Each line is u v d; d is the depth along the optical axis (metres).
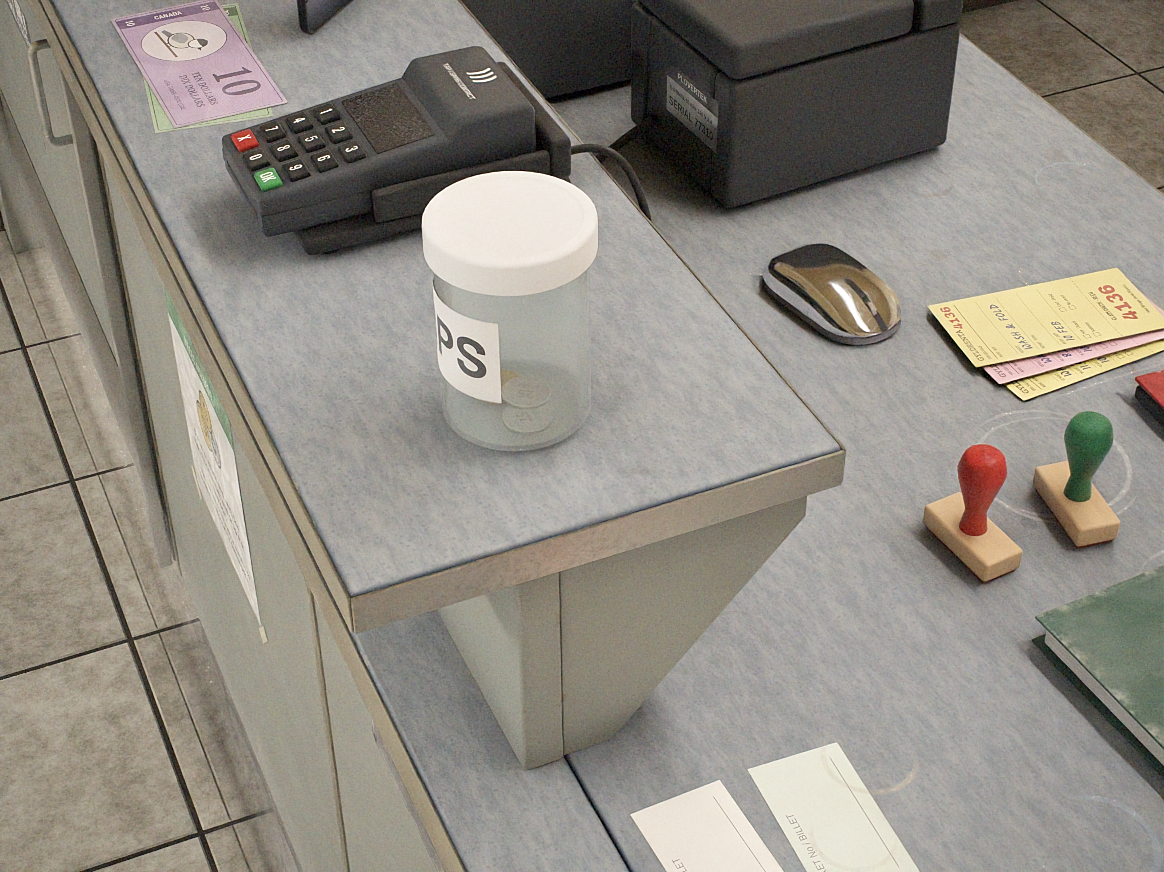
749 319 1.279
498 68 1.084
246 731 2.076
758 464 0.909
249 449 1.212
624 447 0.919
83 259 2.324
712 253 1.339
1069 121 1.473
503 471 0.907
